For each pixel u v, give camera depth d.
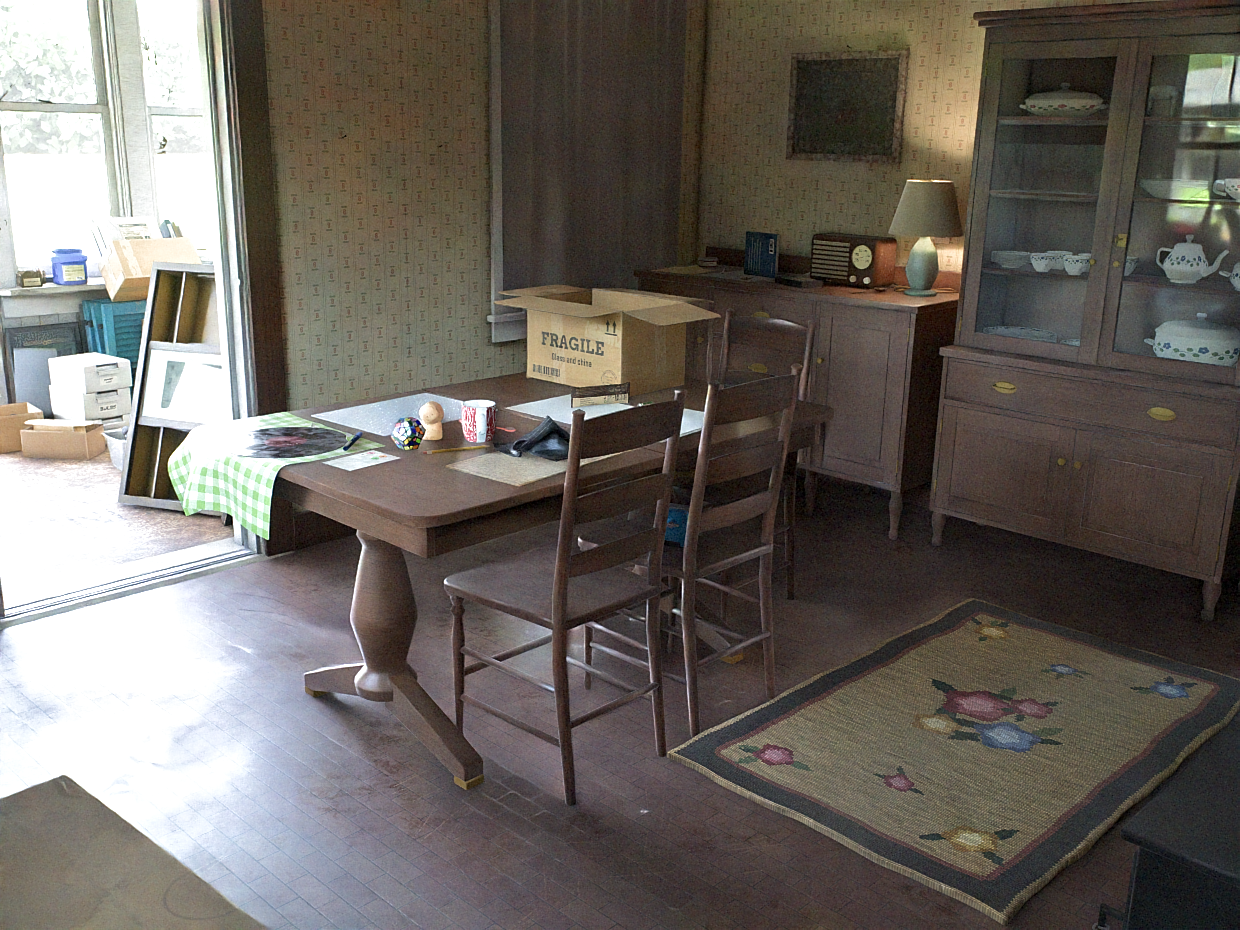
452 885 2.464
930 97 4.706
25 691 3.263
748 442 3.101
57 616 3.757
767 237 5.054
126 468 4.842
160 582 4.024
